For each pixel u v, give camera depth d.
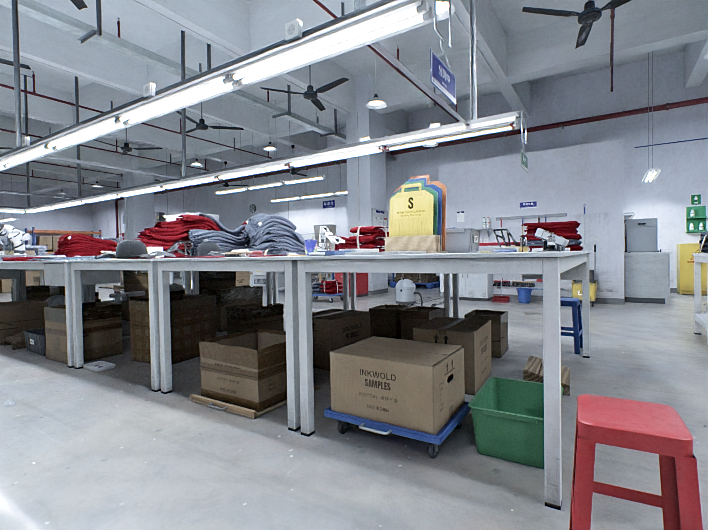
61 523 1.379
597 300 6.794
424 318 3.759
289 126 9.957
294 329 2.059
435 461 1.743
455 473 1.645
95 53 7.045
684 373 2.907
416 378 1.738
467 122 3.406
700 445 1.841
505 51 7.294
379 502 1.463
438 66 1.633
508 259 1.467
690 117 8.002
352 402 1.922
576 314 3.517
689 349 3.594
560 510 1.399
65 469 1.733
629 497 1.209
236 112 9.702
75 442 1.988
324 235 3.517
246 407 2.334
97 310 3.633
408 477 1.622
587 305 3.361
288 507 1.443
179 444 1.946
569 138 9.149
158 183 5.969
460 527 1.322
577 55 6.776
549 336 1.401
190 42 7.089
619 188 6.590
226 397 2.421
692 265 7.701
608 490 1.235
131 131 10.693
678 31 6.059
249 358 2.309
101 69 7.127
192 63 7.075
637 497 1.200
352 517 1.382
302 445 1.913
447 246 2.314
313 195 12.257
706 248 4.028
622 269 6.598
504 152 9.914
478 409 1.771
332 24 1.953
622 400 1.183
